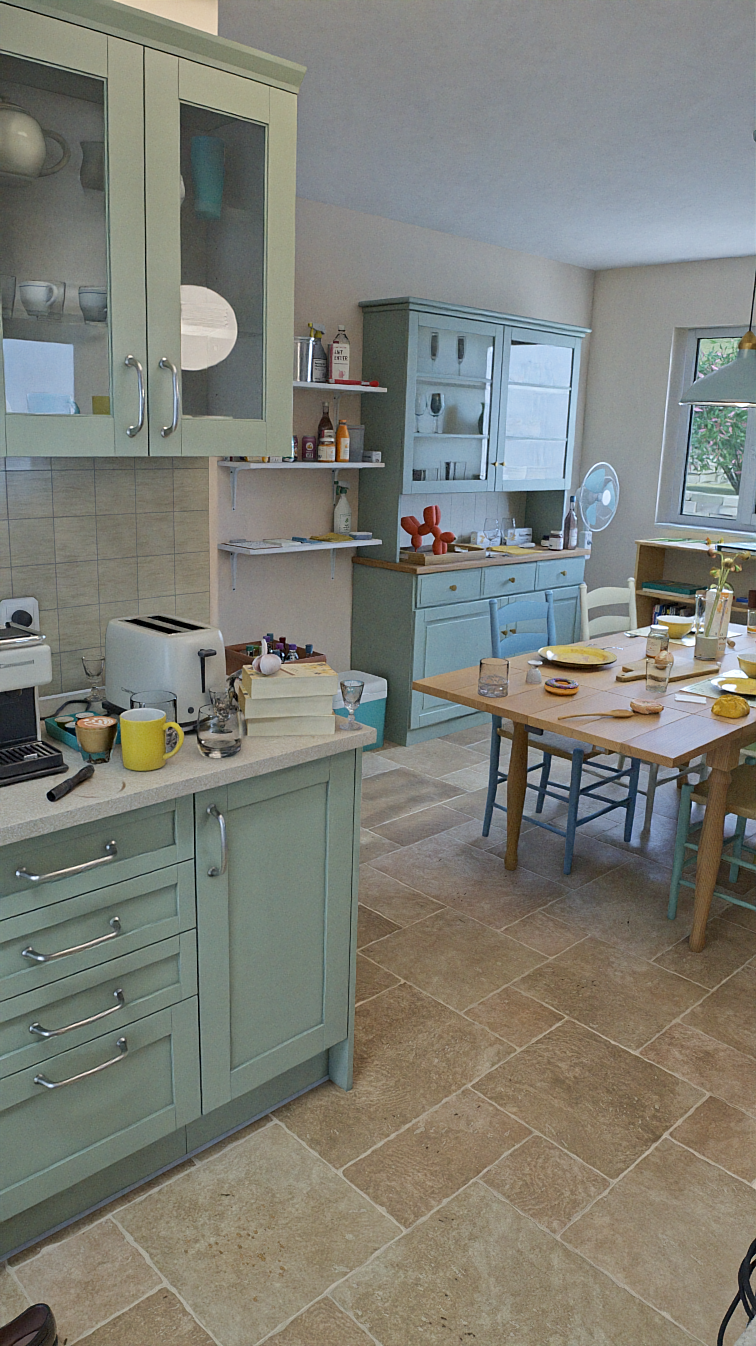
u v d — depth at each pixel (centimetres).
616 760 451.4
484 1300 164.8
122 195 163.1
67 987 159.7
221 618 421.2
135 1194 185.9
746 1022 248.9
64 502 201.2
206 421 184.7
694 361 535.4
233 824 179.2
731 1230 180.9
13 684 158.1
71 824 149.5
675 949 284.8
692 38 223.9
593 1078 225.7
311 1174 193.2
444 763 440.0
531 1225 181.7
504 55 240.9
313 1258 172.7
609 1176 194.8
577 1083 223.8
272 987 195.4
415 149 328.1
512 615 354.8
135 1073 174.7
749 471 513.9
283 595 443.2
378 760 441.1
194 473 222.1
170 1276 167.4
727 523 534.2
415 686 291.3
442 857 342.8
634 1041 240.2
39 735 170.9
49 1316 148.6
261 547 401.0
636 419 553.6
